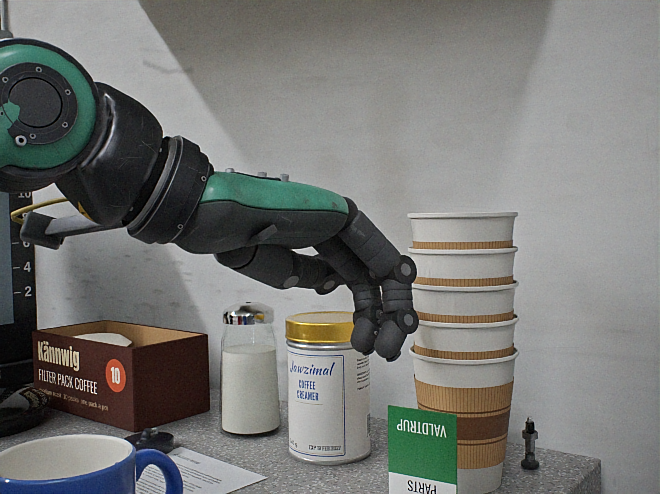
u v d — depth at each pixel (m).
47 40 1.174
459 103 0.758
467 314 0.569
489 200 0.744
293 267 0.520
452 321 0.571
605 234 0.679
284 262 0.507
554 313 0.711
